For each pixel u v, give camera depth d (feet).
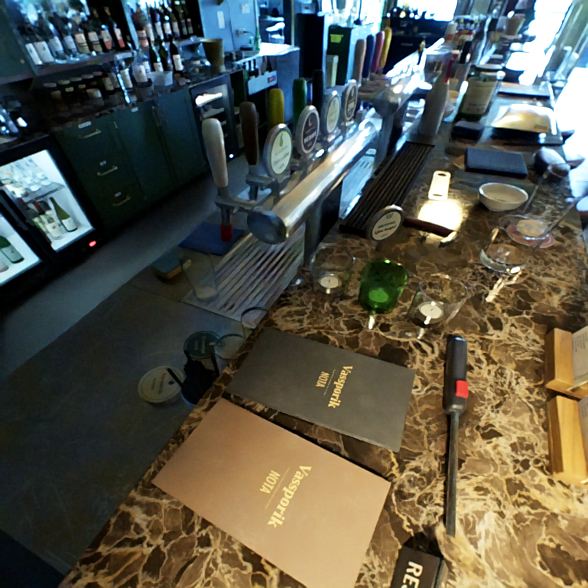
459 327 1.697
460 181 2.881
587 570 0.998
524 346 1.609
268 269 3.236
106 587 0.976
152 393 2.208
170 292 3.004
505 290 1.893
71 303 6.892
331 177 2.138
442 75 3.304
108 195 7.918
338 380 1.446
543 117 3.583
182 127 9.243
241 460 1.207
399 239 2.252
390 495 1.150
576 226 2.372
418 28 14.794
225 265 3.346
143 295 2.977
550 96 4.895
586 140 13.606
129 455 1.988
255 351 1.556
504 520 1.095
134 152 8.145
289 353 1.548
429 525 1.086
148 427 2.113
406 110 3.720
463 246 2.196
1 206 6.030
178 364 2.455
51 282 7.361
